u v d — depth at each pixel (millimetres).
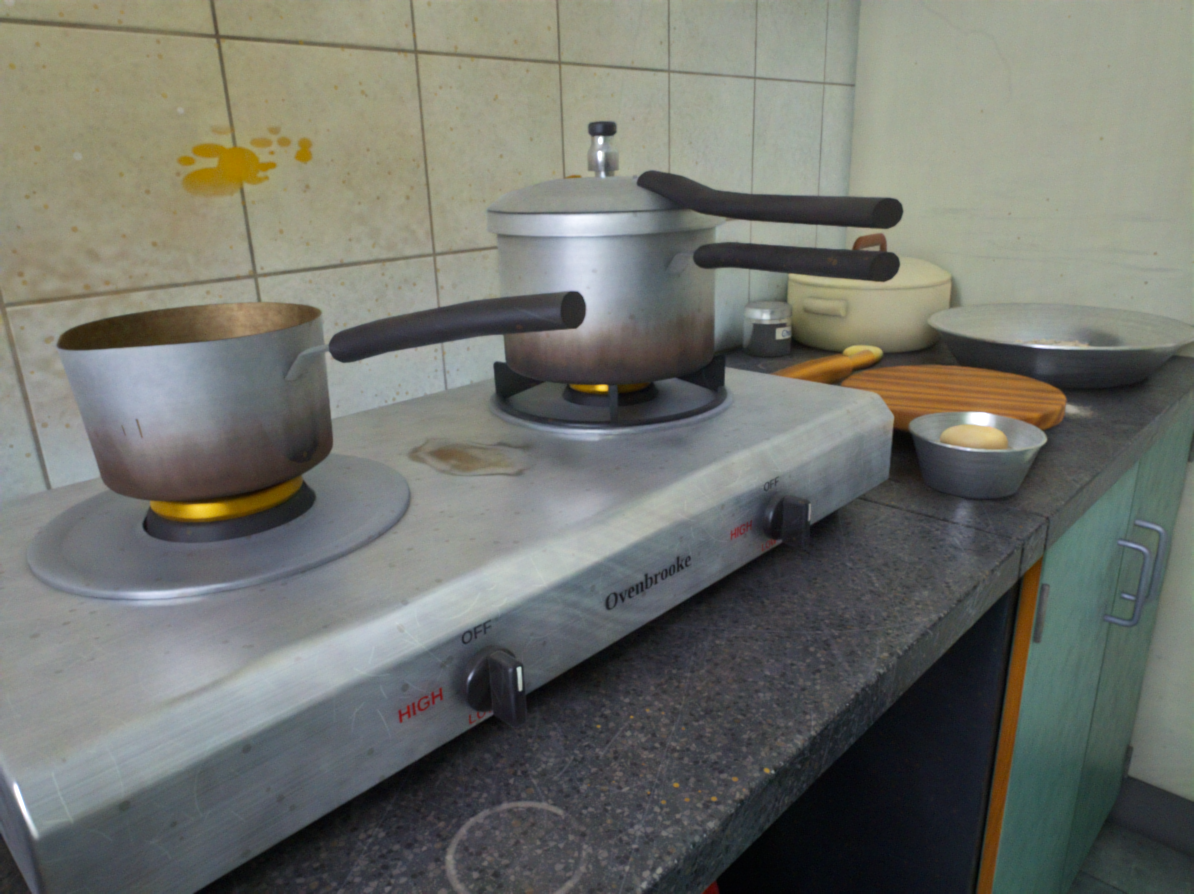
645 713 473
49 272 666
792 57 1318
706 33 1163
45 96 641
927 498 752
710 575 560
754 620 564
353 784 381
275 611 395
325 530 478
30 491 688
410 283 905
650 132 1123
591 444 613
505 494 526
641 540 499
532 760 439
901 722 900
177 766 320
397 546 459
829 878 1029
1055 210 1303
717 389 727
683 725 462
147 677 346
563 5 977
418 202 892
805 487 630
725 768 429
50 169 653
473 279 964
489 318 379
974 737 845
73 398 696
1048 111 1276
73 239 673
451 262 937
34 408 678
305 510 502
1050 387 930
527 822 398
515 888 362
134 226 703
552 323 368
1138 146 1209
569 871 369
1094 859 1398
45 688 341
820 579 615
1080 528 843
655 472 555
